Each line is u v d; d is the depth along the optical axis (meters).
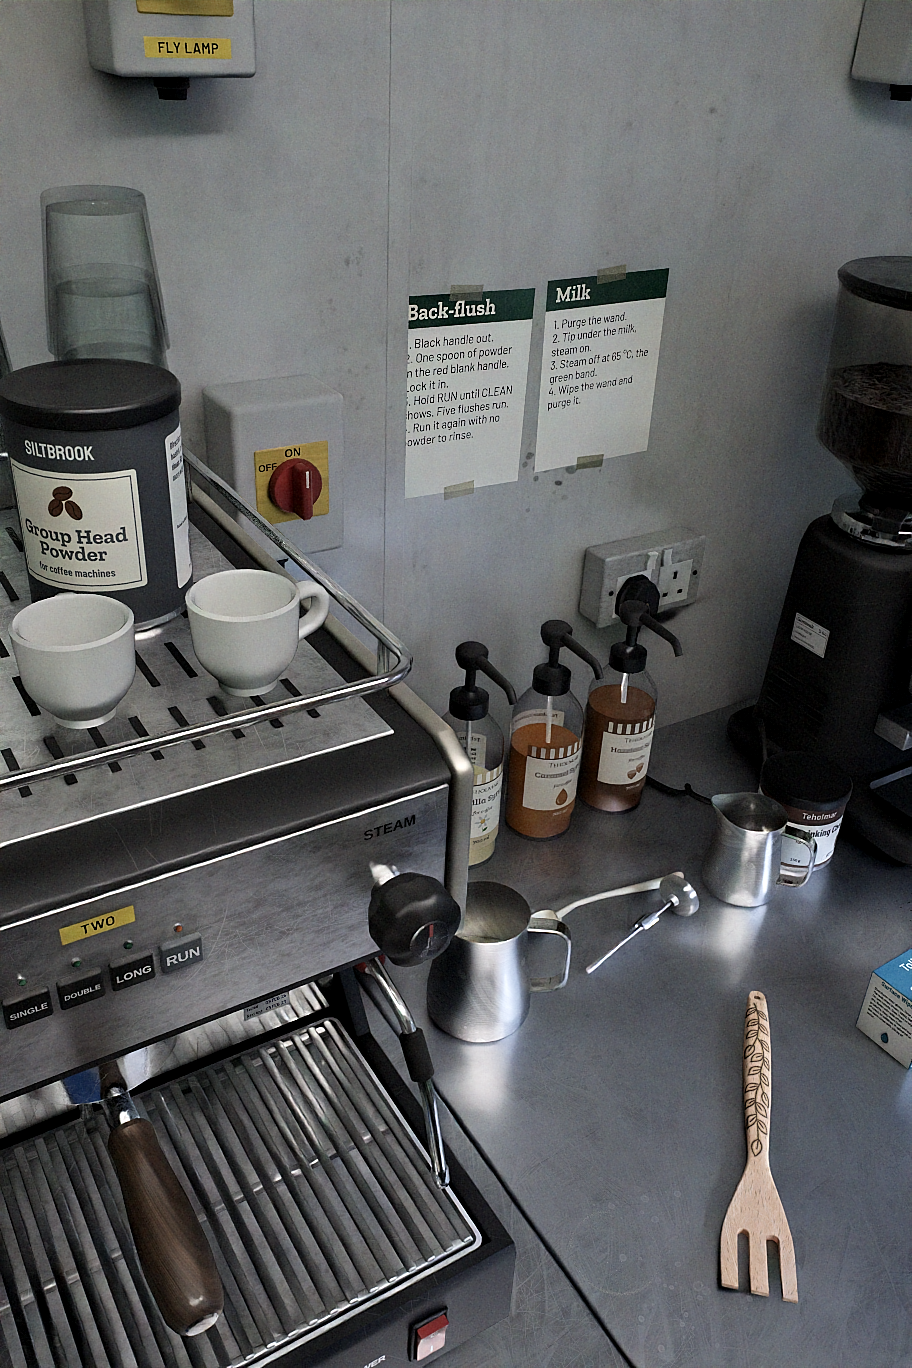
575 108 1.019
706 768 1.395
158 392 0.658
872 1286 0.841
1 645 0.683
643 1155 0.926
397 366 1.045
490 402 1.117
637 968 1.104
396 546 1.138
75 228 0.851
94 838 0.540
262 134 0.890
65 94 0.807
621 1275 0.839
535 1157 0.920
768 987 1.091
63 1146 0.767
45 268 0.853
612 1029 1.037
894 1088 0.996
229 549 0.816
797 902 1.196
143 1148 0.600
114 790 0.569
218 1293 0.559
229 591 0.658
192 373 0.949
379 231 0.977
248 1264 0.727
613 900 1.185
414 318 1.032
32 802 0.557
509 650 1.288
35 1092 0.609
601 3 0.986
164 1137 0.803
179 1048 0.811
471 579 1.211
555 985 1.031
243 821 0.567
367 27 0.894
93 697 0.593
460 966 0.984
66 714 0.600
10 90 0.789
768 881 1.174
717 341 1.236
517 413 1.140
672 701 1.485
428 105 0.948
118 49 0.752
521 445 1.163
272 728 0.622
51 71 0.796
